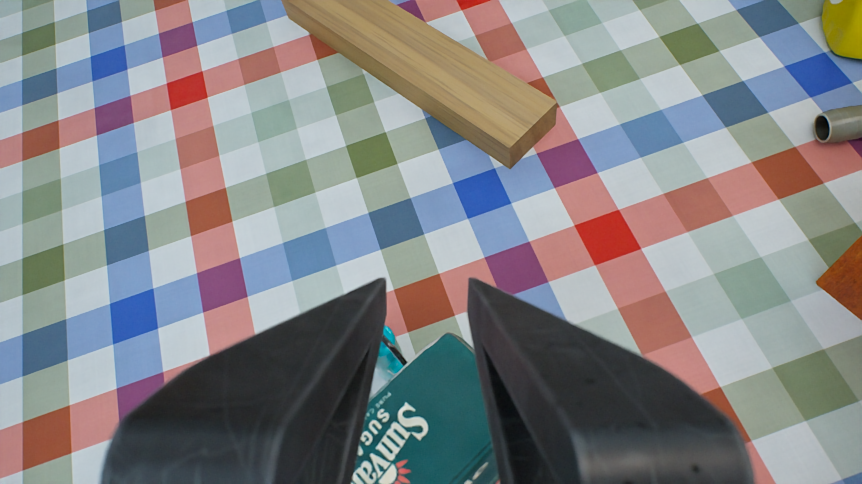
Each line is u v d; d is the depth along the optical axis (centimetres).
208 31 55.3
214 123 50.2
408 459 19.0
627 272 39.6
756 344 36.5
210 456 7.0
